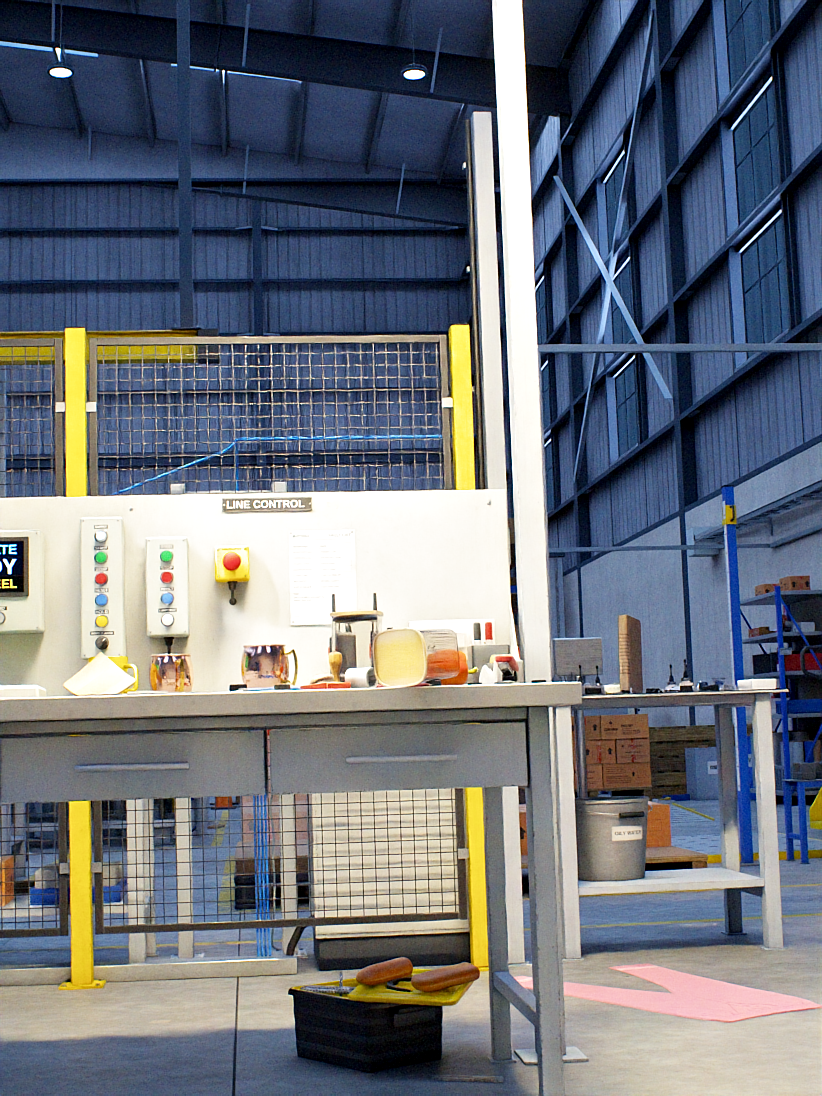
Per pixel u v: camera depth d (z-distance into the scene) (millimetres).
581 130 24980
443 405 5073
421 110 28425
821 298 14832
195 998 4483
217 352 7565
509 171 3708
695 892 6913
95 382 4975
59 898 4783
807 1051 3465
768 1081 3188
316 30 25648
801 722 15033
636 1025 3855
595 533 24635
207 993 4567
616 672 22547
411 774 2935
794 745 14013
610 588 22816
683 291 18734
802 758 13988
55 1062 3616
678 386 19065
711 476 18473
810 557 14711
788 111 15585
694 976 4558
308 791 2913
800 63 15207
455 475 5047
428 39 25576
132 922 4902
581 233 25161
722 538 17422
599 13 23546
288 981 4752
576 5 23963
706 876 5220
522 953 4921
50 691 3499
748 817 8206
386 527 3617
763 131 16390
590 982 4545
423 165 31117
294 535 3591
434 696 2896
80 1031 4006
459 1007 4203
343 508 3612
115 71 27924
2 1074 3494
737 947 5147
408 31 25380
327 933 4952
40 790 2865
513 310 3670
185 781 2893
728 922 5467
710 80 18162
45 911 4884
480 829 4913
